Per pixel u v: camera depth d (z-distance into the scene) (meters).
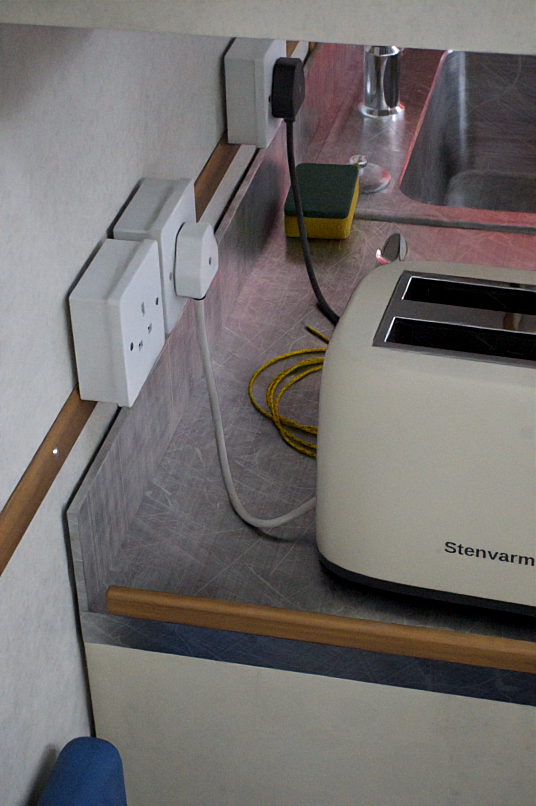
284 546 1.159
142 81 1.136
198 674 1.116
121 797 1.083
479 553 1.061
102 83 1.050
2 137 0.889
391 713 1.094
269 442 1.267
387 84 1.749
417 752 1.111
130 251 1.062
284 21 0.756
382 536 1.078
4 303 0.919
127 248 1.066
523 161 2.012
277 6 0.752
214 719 1.139
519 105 1.976
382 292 1.087
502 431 1.002
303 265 1.504
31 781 1.060
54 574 1.061
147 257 1.054
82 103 1.015
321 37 0.756
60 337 1.022
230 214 1.403
